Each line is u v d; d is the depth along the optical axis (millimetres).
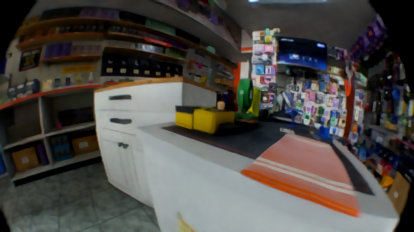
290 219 115
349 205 51
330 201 66
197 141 235
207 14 1625
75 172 861
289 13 1080
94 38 950
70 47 681
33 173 423
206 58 2785
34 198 293
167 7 1119
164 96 487
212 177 162
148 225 590
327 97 1943
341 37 844
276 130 384
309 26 1150
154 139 248
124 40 1331
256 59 2113
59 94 747
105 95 616
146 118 545
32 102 500
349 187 73
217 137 265
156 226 595
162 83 474
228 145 222
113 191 796
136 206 714
